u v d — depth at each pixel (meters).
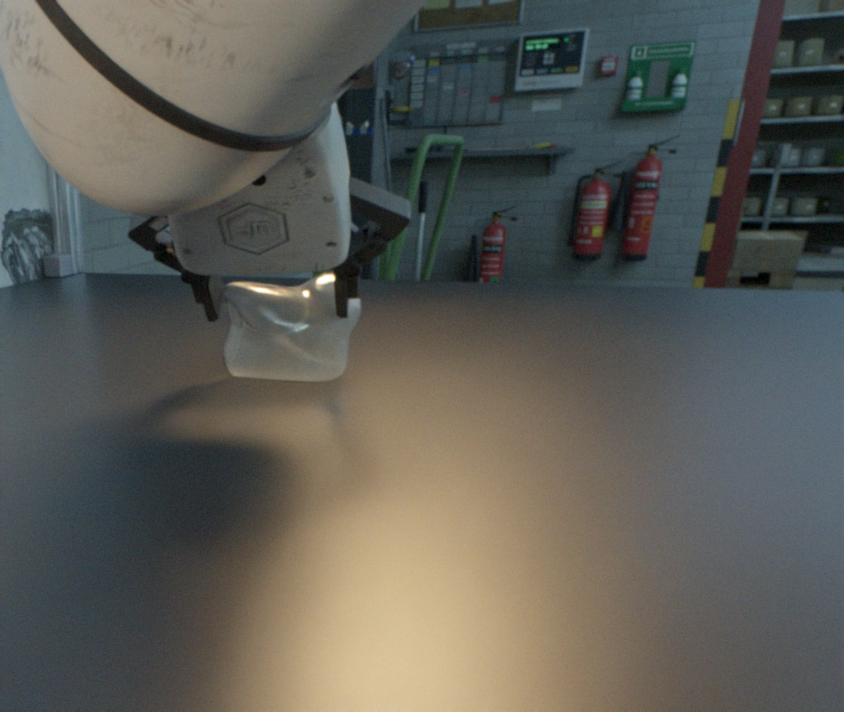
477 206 5.423
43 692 0.244
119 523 0.356
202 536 0.341
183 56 0.195
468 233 5.502
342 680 0.245
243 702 0.237
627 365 0.583
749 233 6.375
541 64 4.931
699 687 0.237
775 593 0.284
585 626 0.268
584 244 5.082
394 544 0.329
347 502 0.370
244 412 0.505
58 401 0.541
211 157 0.223
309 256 0.482
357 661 0.254
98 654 0.262
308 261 0.486
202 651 0.262
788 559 0.307
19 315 0.854
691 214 4.947
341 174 0.437
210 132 0.213
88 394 0.555
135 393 0.554
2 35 0.218
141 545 0.335
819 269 6.497
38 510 0.372
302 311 0.825
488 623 0.272
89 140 0.220
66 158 0.228
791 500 0.357
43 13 0.202
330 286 0.974
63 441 0.463
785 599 0.280
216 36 0.190
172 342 0.704
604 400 0.505
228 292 0.955
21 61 0.214
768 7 4.652
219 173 0.231
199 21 0.188
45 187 1.110
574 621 0.271
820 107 7.508
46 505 0.377
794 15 7.318
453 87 5.236
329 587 0.298
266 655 0.258
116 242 2.588
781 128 8.096
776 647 0.254
